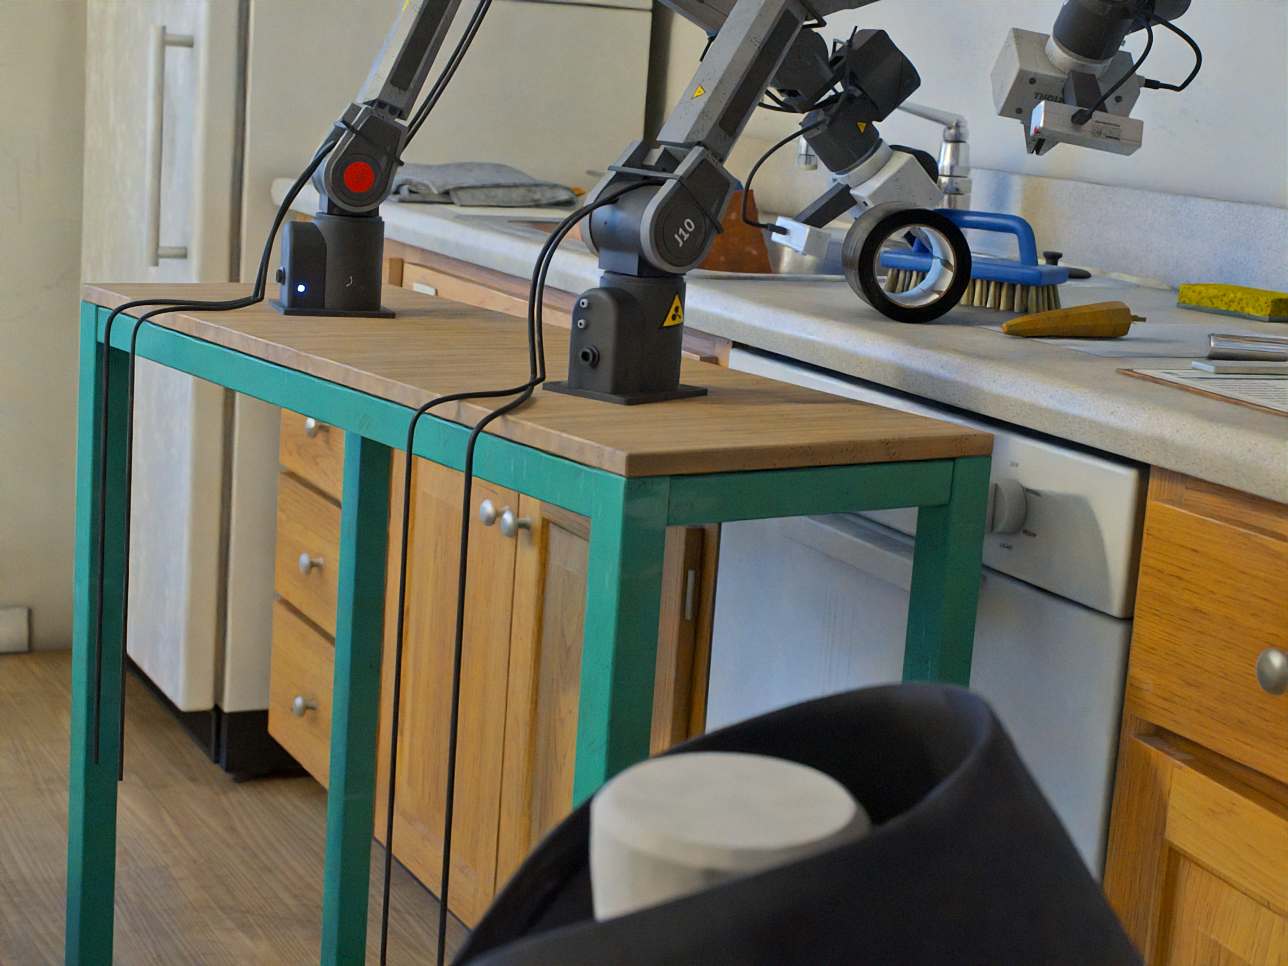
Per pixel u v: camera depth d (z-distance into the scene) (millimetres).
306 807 3370
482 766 2640
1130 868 1587
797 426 1584
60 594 4092
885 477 1565
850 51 2127
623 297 1639
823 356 1915
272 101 3258
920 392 1789
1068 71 1952
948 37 2868
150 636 3522
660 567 1463
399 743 2895
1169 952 1558
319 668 3157
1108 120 1907
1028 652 1722
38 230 3948
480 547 2635
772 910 699
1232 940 1484
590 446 1463
